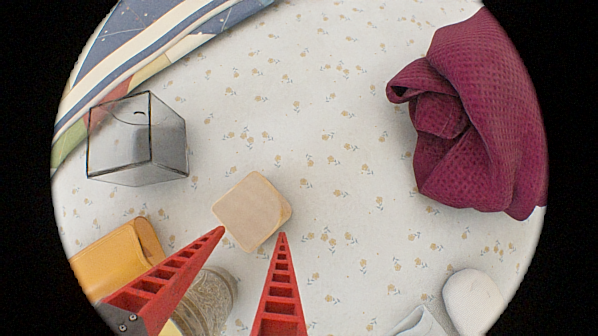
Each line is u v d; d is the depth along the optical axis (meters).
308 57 0.291
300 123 0.272
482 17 0.209
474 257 0.240
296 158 0.265
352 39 0.298
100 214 0.249
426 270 0.237
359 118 0.274
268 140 0.268
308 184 0.260
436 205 0.253
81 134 0.258
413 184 0.260
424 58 0.244
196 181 0.260
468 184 0.203
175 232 0.247
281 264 0.120
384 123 0.274
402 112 0.279
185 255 0.121
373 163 0.264
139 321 0.068
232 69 0.288
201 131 0.273
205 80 0.286
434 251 0.241
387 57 0.294
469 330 0.186
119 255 0.206
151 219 0.249
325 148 0.267
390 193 0.257
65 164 0.261
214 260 0.241
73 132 0.257
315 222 0.251
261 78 0.285
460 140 0.211
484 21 0.203
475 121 0.188
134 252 0.206
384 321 0.226
